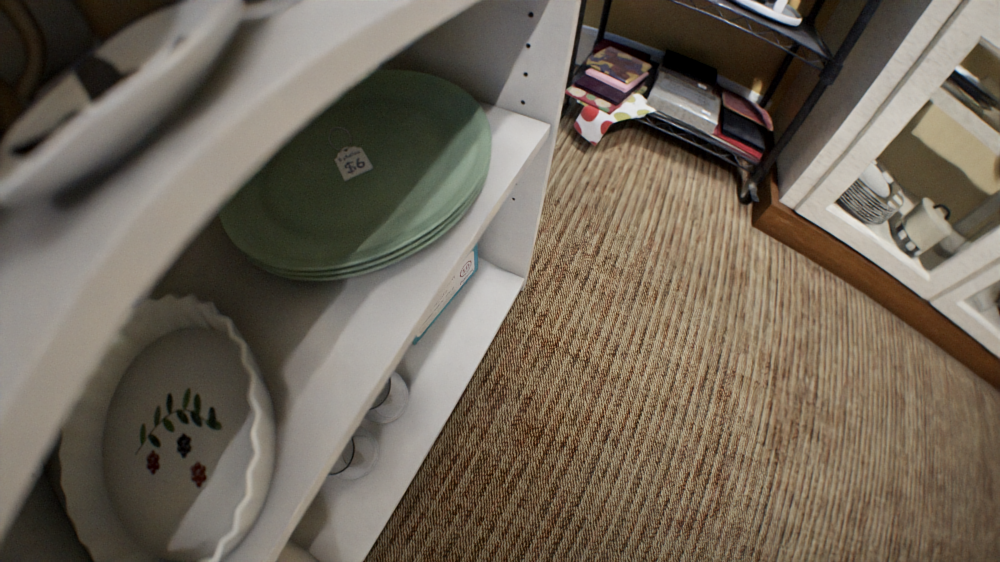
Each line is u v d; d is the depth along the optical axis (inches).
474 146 11.97
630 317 26.89
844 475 19.42
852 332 25.61
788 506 19.02
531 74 12.92
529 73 12.92
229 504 7.21
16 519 4.56
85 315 2.09
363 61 4.07
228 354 9.23
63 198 2.54
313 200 11.33
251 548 6.92
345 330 9.98
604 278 28.55
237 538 6.46
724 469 20.98
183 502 7.05
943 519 15.35
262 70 3.34
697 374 24.53
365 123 13.27
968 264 17.12
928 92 12.77
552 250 29.82
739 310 27.05
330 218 10.93
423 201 11.08
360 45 3.88
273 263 9.44
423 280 10.77
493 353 25.60
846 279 28.10
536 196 18.67
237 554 6.78
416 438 20.89
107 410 8.01
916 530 15.62
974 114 11.87
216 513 7.04
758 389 23.68
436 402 22.00
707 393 23.79
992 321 19.09
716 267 29.12
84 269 2.07
